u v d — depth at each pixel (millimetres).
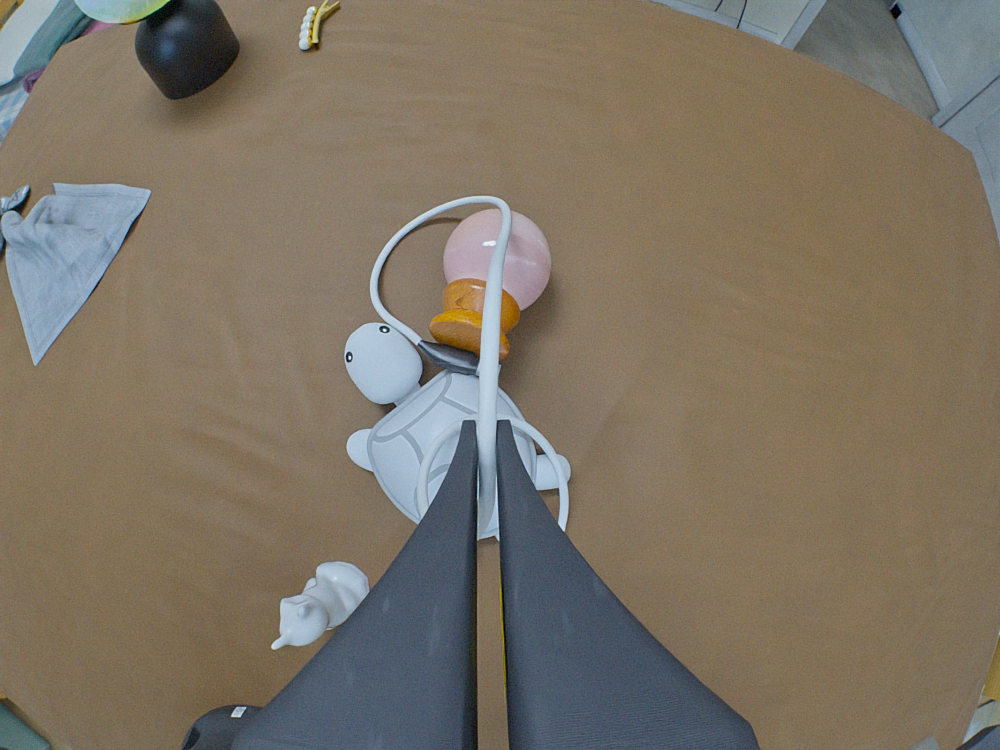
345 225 306
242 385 285
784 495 288
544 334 299
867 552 283
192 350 287
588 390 294
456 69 334
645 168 324
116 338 285
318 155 315
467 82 332
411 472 233
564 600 65
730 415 296
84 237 277
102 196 299
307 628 204
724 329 306
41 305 284
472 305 241
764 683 265
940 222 342
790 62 362
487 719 256
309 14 330
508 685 61
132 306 290
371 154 317
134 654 245
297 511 273
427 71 333
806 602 276
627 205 318
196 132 317
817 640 271
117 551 259
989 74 890
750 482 289
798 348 306
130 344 285
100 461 269
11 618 234
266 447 279
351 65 332
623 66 343
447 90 330
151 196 306
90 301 289
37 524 255
